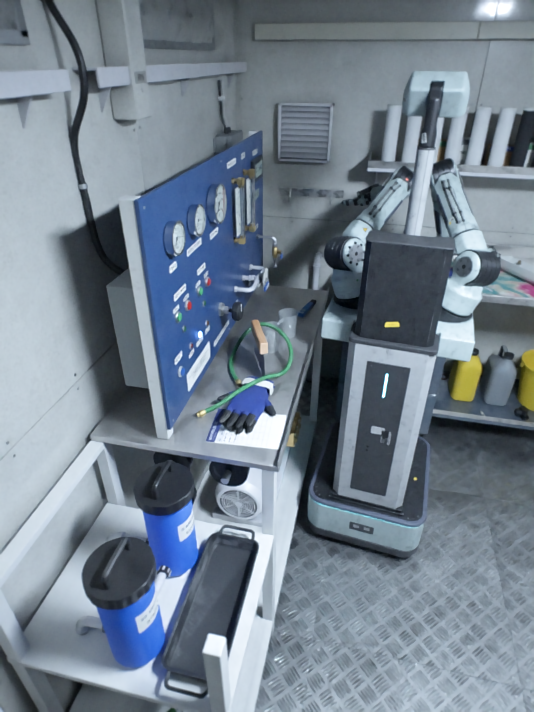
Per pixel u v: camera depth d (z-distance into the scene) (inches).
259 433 54.47
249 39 88.70
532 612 72.12
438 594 74.50
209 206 54.68
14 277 40.95
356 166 96.12
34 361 44.80
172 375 51.05
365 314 60.03
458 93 50.70
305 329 75.30
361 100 89.83
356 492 75.75
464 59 83.06
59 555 52.79
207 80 78.20
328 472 82.41
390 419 66.25
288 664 65.91
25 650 44.99
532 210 93.15
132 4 48.21
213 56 79.50
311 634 69.32
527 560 79.54
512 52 81.08
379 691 63.14
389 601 73.53
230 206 63.93
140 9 53.74
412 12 81.26
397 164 85.54
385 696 62.65
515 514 87.51
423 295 56.38
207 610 48.45
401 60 85.16
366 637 68.97
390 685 63.74
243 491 74.74
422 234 100.23
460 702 62.09
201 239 54.65
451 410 101.61
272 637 68.96
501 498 90.68
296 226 105.40
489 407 102.50
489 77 83.60
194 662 44.30
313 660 66.36
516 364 110.90
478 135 81.77
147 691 42.42
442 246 53.11
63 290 47.78
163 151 65.72
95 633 46.66
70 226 47.63
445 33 80.45
